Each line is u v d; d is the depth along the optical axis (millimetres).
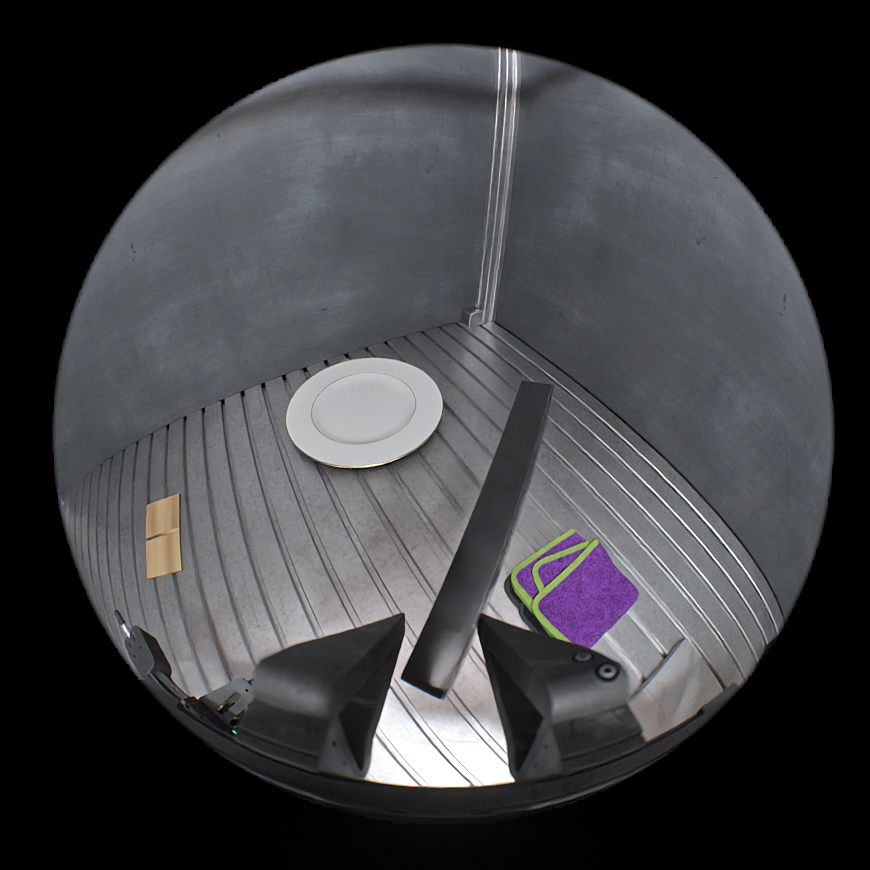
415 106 375
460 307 779
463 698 278
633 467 509
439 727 252
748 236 225
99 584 254
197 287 415
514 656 76
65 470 325
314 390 576
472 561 124
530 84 341
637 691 258
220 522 401
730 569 362
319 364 661
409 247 601
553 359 697
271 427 533
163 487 425
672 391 471
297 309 563
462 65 307
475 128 459
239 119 228
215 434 515
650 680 260
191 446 491
